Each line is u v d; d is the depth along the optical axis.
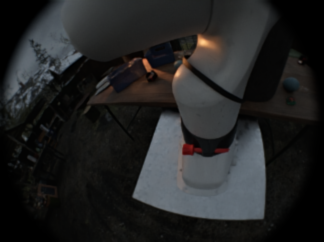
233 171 0.199
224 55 0.069
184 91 0.114
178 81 0.122
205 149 0.151
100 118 2.158
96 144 1.637
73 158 1.698
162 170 0.284
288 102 0.155
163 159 0.306
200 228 0.465
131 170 1.093
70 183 1.248
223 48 0.066
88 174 1.257
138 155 1.194
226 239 0.305
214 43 0.075
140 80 0.627
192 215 0.168
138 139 1.350
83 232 0.564
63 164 1.750
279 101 0.185
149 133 1.345
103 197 0.932
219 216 0.139
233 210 0.133
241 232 0.290
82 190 1.076
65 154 1.995
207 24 0.052
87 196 0.984
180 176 0.246
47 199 0.742
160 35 0.064
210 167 0.165
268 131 0.682
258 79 0.179
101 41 0.052
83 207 0.859
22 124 1.724
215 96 0.090
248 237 0.233
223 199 0.165
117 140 1.487
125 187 0.967
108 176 1.130
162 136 0.361
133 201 0.830
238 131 0.258
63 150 2.212
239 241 0.245
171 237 0.474
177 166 0.276
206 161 0.169
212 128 0.128
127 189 0.944
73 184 1.210
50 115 3.911
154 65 0.707
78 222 0.677
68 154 1.910
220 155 0.160
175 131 0.354
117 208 0.800
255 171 0.164
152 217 0.665
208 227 0.446
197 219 0.536
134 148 1.281
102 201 0.893
